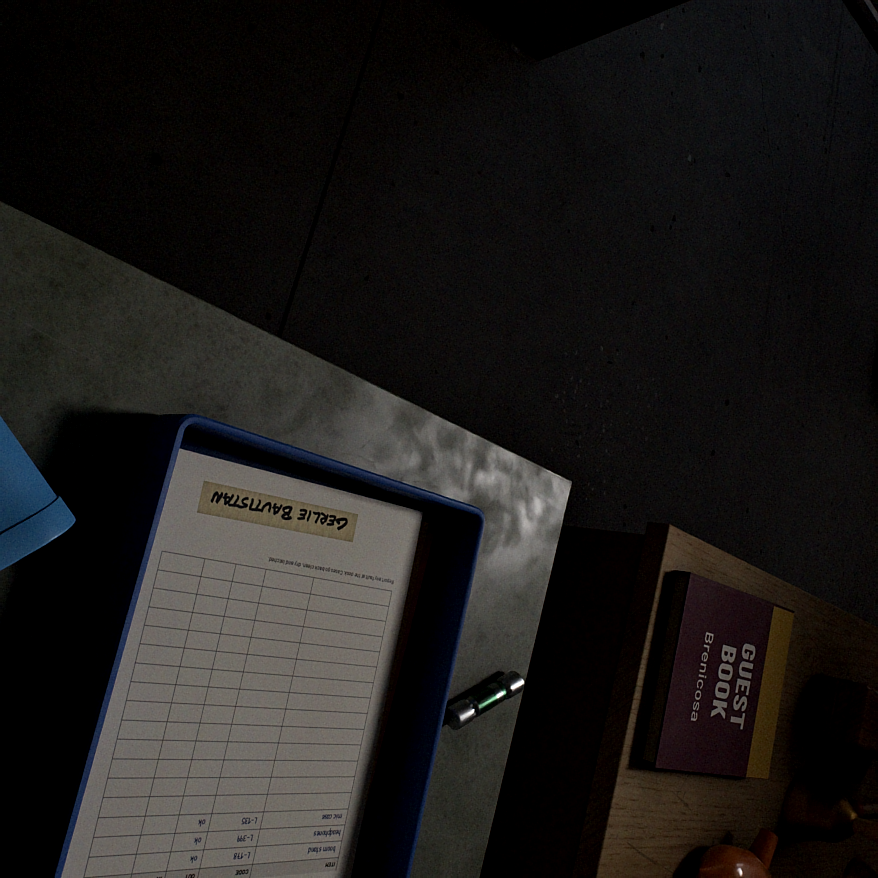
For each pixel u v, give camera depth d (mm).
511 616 526
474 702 492
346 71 1532
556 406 1917
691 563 726
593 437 2004
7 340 337
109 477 364
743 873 717
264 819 408
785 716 838
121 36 1270
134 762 366
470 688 505
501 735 523
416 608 471
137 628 366
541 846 696
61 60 1216
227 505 391
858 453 2931
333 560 430
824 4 2704
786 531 2614
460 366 1725
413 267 1641
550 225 1892
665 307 2180
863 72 2896
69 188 1226
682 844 726
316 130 1493
